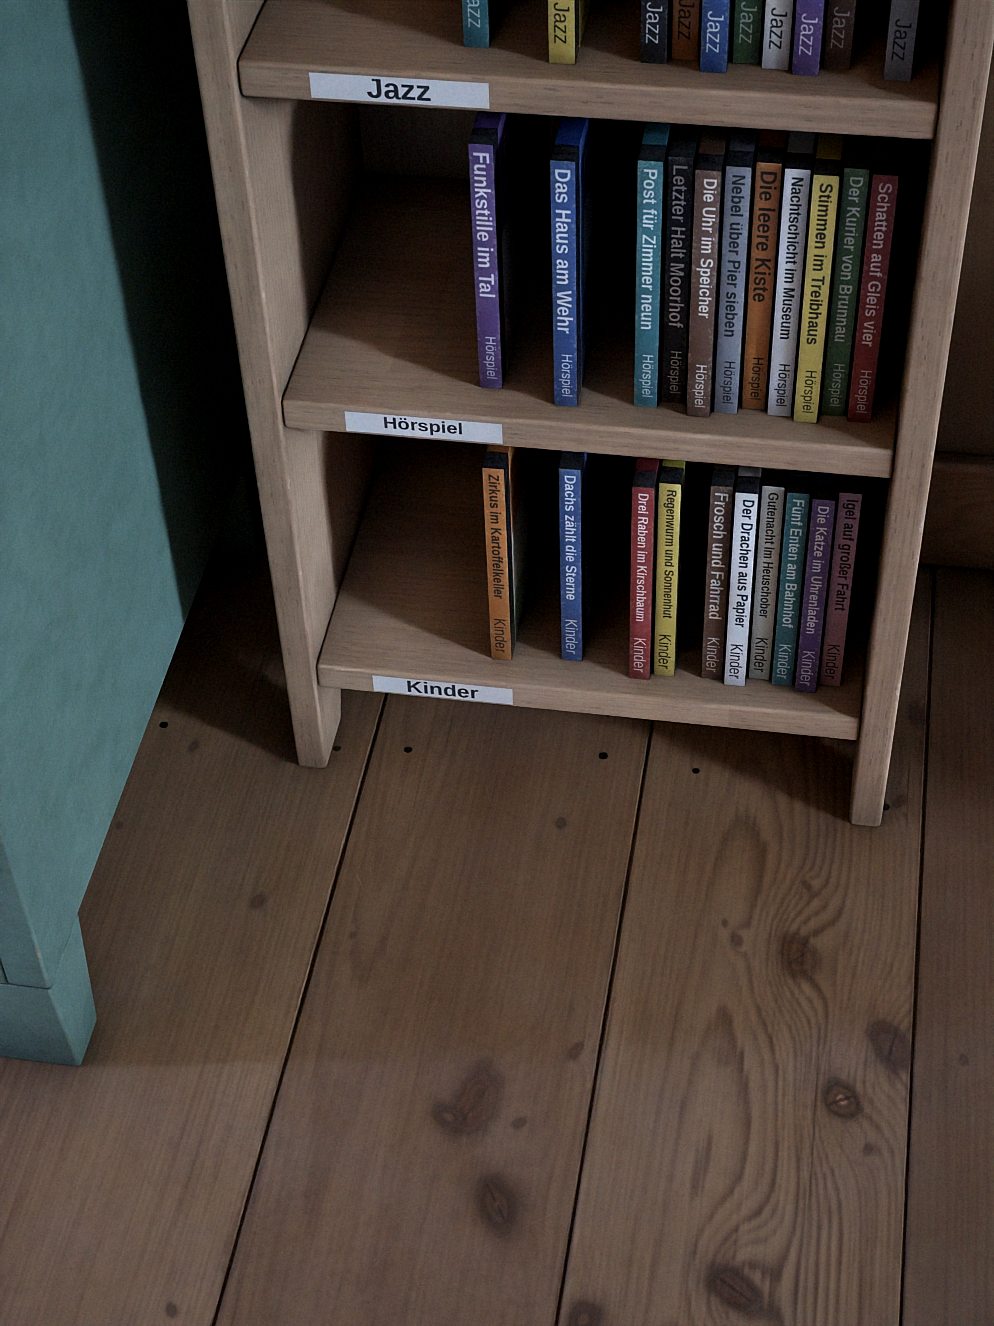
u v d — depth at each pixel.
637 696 1.075
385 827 1.121
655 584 1.056
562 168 0.879
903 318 1.004
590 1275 0.945
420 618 1.117
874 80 0.830
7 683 0.882
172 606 1.099
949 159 0.831
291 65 0.852
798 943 1.062
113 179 0.949
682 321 0.933
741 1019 1.033
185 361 1.081
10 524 0.868
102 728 1.007
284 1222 0.967
